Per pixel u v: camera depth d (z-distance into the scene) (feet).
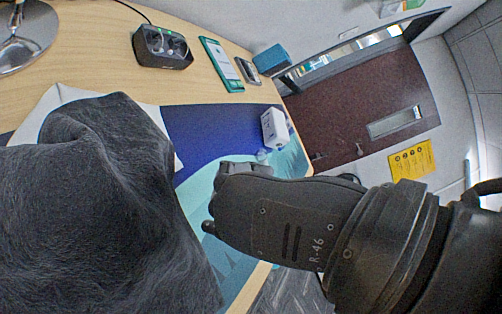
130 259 0.282
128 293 0.268
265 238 0.270
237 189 0.310
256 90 1.689
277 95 2.255
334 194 0.237
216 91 1.097
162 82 0.741
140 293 0.304
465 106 3.832
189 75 0.923
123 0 0.613
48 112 0.288
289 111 6.540
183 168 0.686
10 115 0.183
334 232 0.218
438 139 4.799
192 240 0.574
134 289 0.282
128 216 0.293
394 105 4.923
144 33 0.638
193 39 1.083
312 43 2.497
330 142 6.199
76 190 0.216
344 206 0.224
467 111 3.821
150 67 0.701
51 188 0.177
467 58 2.742
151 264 0.332
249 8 1.254
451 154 4.586
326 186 0.249
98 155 0.259
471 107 3.626
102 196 0.256
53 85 0.296
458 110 4.067
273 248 0.266
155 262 0.347
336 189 0.241
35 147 0.172
